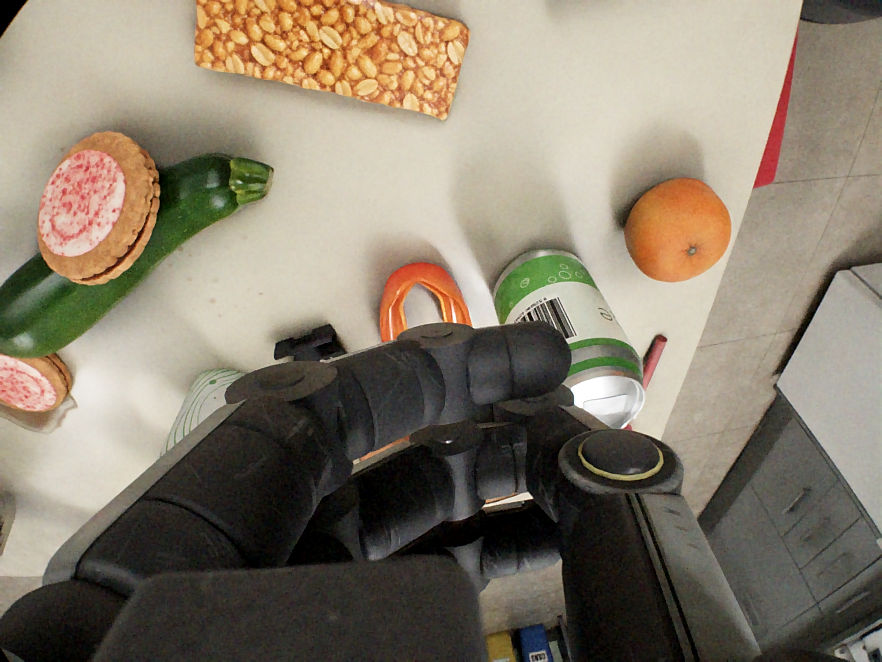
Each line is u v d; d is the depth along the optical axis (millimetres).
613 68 233
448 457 122
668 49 228
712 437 2025
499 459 127
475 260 304
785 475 1801
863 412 1321
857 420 1349
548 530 140
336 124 234
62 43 182
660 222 257
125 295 244
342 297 309
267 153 238
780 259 1346
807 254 1347
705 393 1774
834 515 1540
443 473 121
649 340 383
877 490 1285
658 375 418
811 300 1496
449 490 121
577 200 284
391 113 234
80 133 212
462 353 115
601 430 120
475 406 123
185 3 185
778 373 1764
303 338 325
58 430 356
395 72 208
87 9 176
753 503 2043
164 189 211
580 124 252
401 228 280
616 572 78
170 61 200
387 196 265
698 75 239
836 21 661
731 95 249
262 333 320
